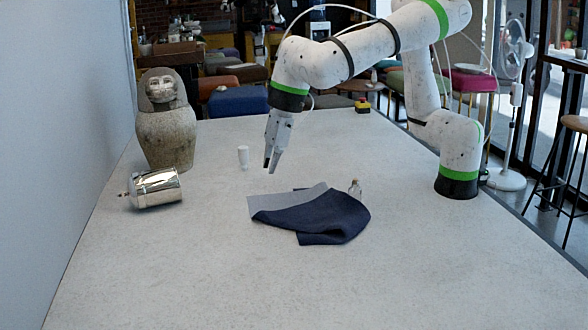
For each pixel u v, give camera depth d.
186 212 1.219
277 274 0.939
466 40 3.530
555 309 0.754
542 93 2.705
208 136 1.873
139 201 1.175
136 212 1.222
